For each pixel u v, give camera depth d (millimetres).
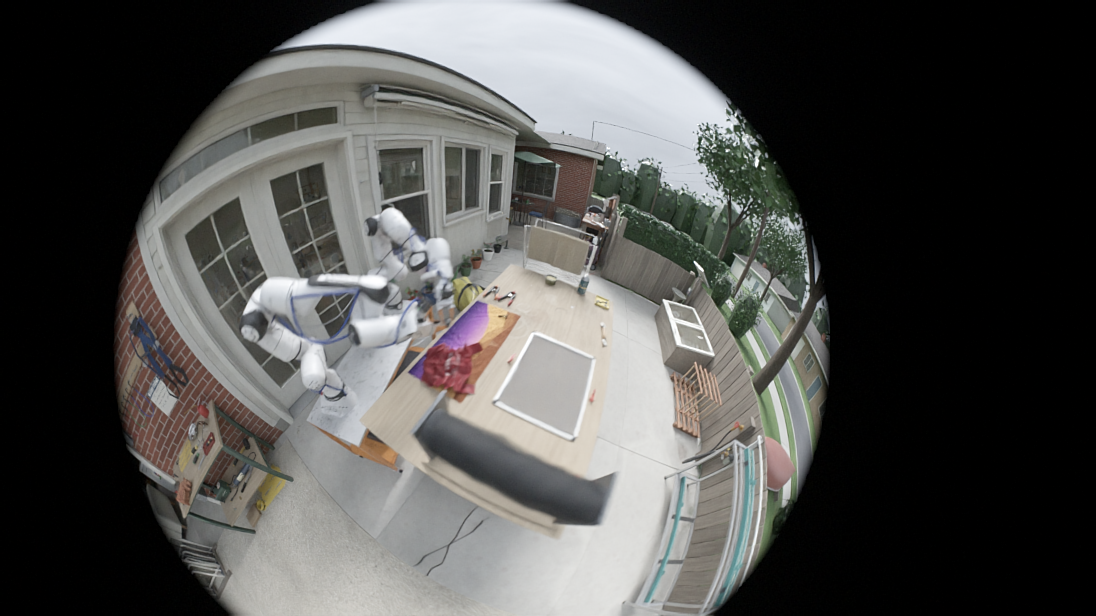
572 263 1537
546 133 5010
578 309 1316
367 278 553
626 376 1978
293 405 1644
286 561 627
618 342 2332
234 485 719
